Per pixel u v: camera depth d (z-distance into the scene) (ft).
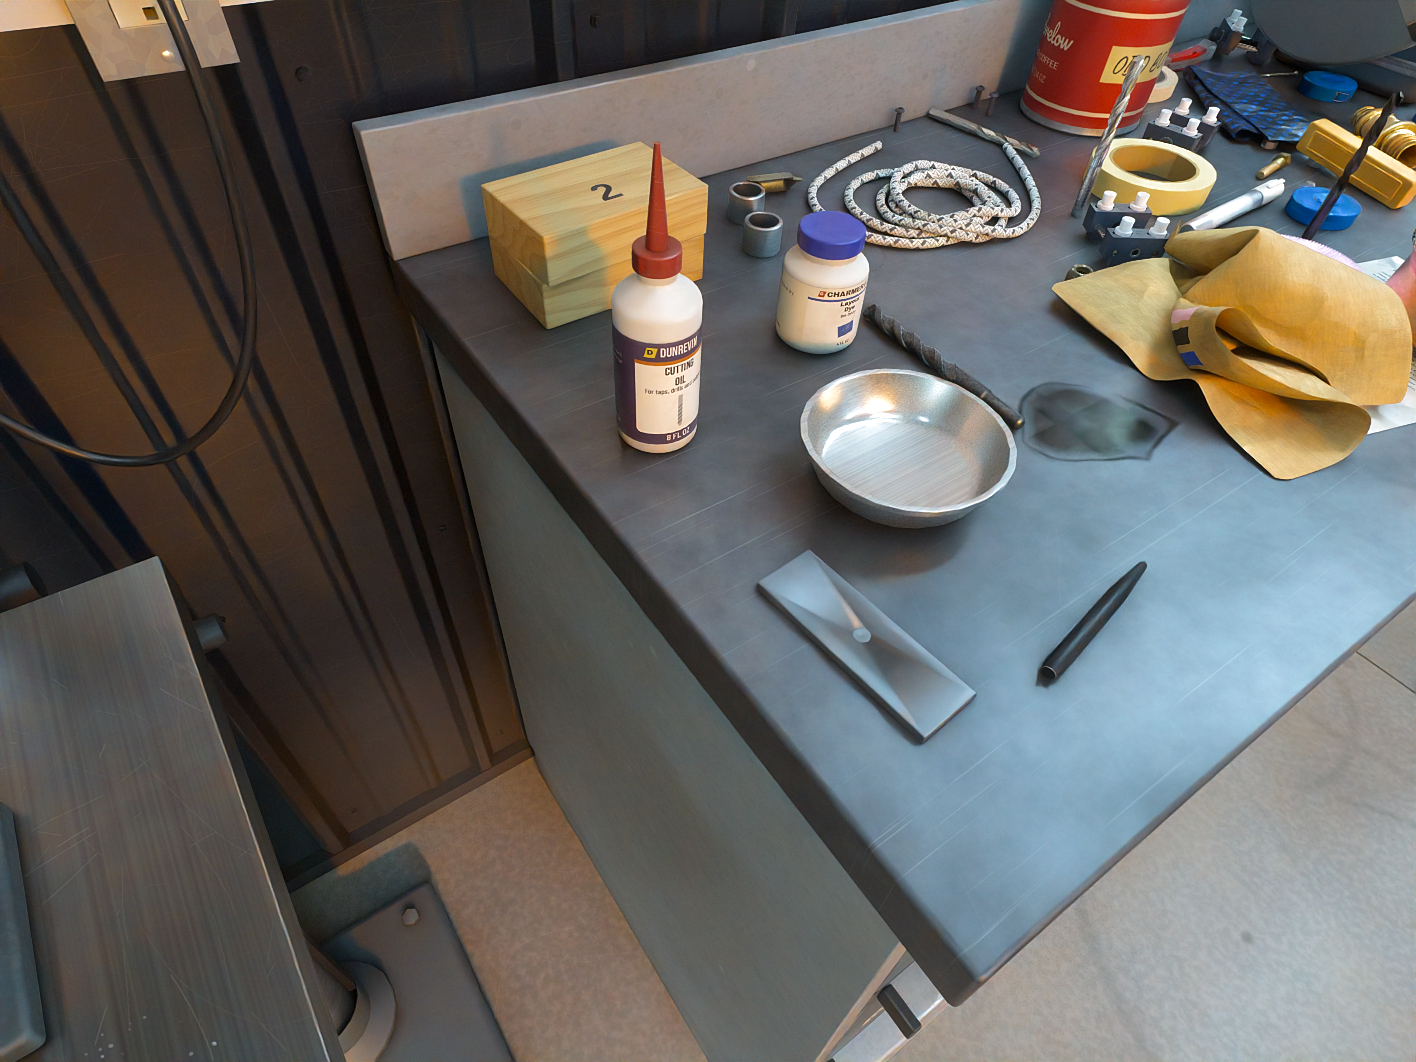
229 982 0.932
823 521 1.624
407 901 3.766
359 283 2.292
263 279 2.141
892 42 2.669
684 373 1.591
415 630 3.344
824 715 1.337
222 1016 0.911
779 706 1.344
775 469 1.717
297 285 2.189
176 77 1.782
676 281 1.502
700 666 1.483
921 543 1.597
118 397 2.124
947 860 1.190
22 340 1.928
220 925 0.971
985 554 1.586
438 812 4.210
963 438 1.732
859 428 1.766
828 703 1.352
